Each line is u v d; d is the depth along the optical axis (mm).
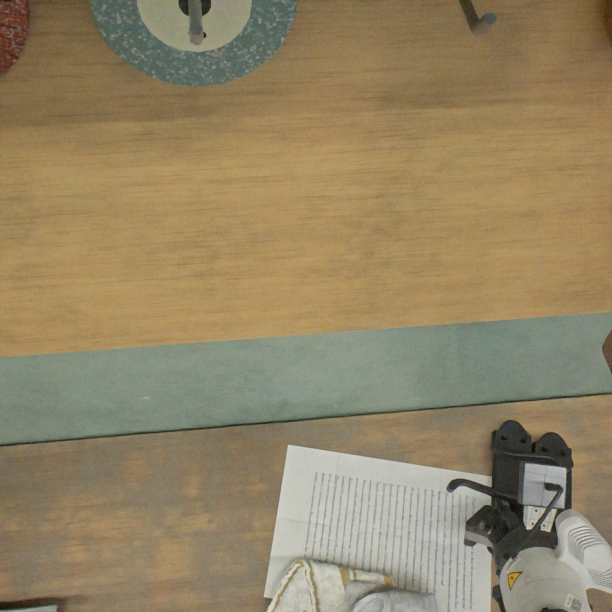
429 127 493
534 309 732
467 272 658
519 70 458
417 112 479
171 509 892
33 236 546
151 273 605
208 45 387
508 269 661
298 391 891
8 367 759
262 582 856
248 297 653
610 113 500
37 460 914
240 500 902
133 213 536
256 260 605
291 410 940
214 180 515
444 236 605
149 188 514
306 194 539
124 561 860
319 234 583
